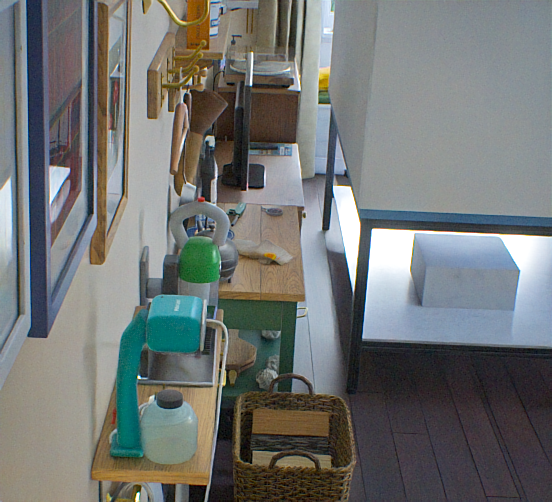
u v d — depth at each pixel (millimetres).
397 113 3517
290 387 3310
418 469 3503
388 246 4771
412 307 4147
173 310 1640
